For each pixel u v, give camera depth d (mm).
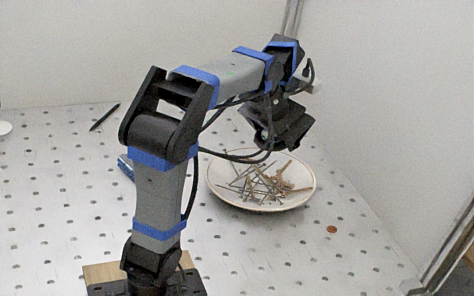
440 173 1011
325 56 1320
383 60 1109
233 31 1412
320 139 1420
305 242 1165
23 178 1232
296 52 986
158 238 867
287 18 1399
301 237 1171
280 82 1003
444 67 952
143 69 1426
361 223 1217
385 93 1123
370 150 1212
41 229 1126
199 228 1165
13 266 1056
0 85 1354
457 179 972
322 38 1318
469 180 945
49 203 1182
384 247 1176
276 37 977
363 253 1167
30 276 1039
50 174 1249
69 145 1329
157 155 735
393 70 1085
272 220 1201
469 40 889
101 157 1307
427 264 1044
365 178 1253
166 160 737
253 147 1314
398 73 1072
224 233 1161
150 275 946
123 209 1187
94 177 1254
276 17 1415
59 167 1268
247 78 835
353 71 1218
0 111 1323
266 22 1418
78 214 1166
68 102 1442
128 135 736
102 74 1405
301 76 1043
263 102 983
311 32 1363
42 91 1397
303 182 1256
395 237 1184
